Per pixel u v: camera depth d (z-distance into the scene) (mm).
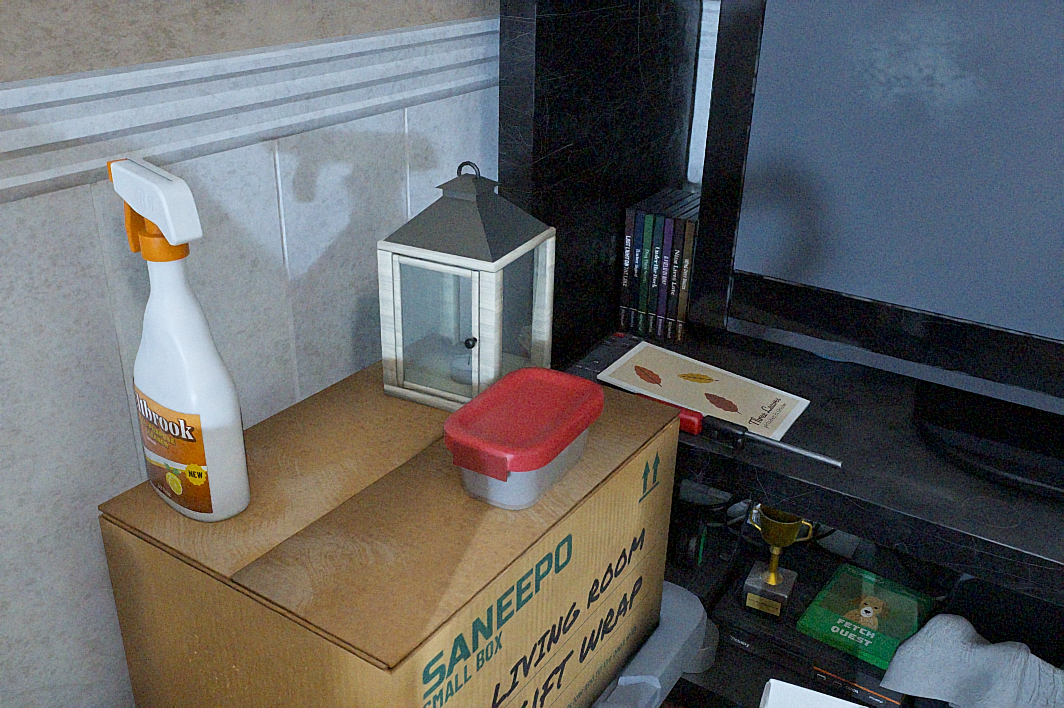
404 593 698
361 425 914
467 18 1200
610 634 955
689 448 1175
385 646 649
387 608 683
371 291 1159
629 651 1017
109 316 862
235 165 938
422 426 916
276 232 1005
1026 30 1038
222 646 749
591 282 1370
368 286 1152
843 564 1443
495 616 740
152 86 819
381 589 702
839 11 1131
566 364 1362
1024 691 1080
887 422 1234
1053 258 1101
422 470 846
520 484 830
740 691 1295
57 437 849
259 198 974
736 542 1500
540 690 846
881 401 1285
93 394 869
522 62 1117
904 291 1204
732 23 1198
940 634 1113
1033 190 1088
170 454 750
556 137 1190
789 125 1209
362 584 706
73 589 904
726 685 1304
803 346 1303
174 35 860
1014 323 1148
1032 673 1076
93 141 797
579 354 1394
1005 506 1069
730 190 1276
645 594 1012
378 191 1124
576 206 1277
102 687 964
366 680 656
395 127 1121
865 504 1075
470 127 1243
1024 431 1177
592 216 1322
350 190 1083
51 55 771
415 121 1148
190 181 898
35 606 874
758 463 1136
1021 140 1077
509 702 800
